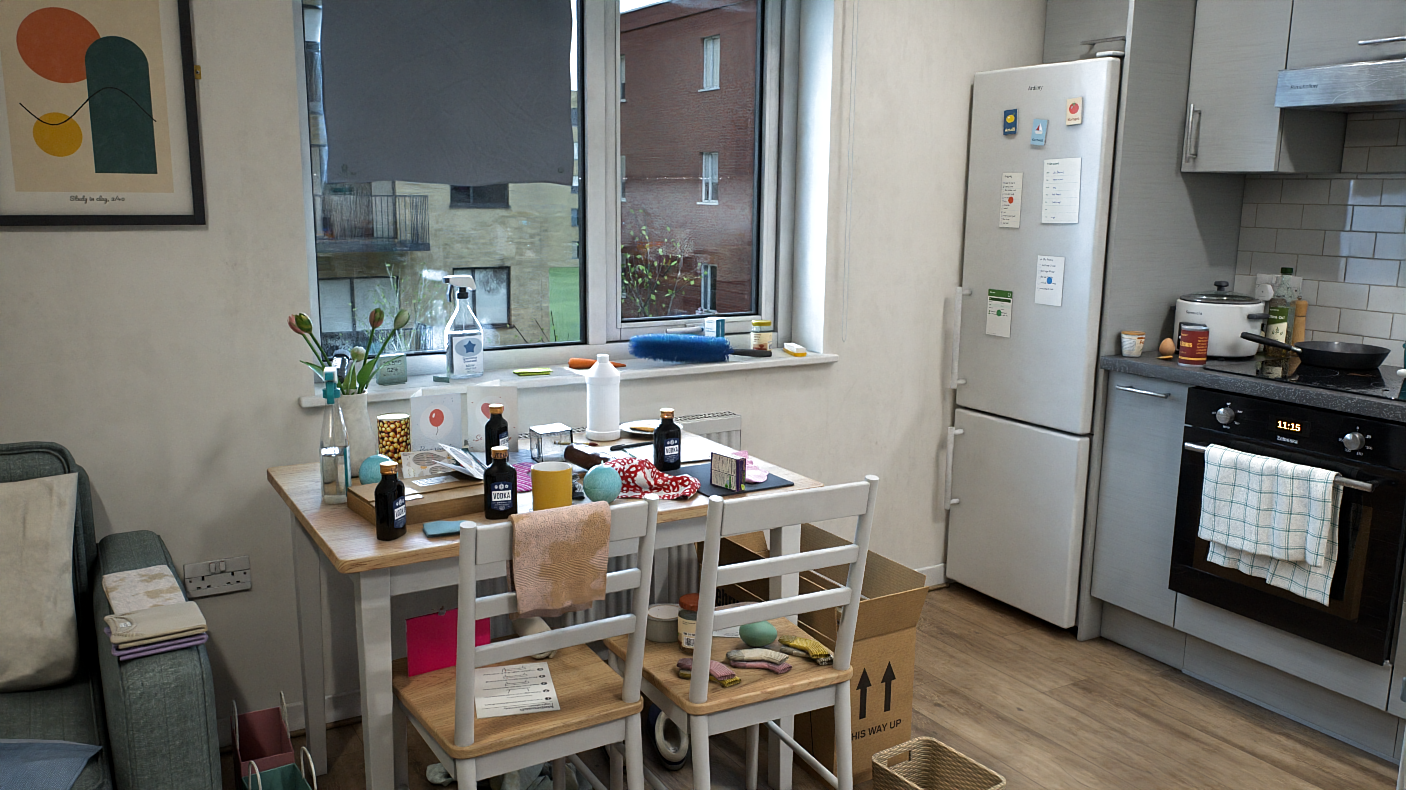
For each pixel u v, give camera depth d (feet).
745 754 9.031
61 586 6.904
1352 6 9.350
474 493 7.217
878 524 12.287
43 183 7.669
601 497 7.361
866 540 6.848
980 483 12.198
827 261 11.299
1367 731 9.189
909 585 8.743
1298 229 11.008
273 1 8.250
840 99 11.036
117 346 8.114
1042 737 9.373
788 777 8.463
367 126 9.313
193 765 6.098
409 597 9.611
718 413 10.737
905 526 12.503
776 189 11.562
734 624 6.597
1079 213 10.708
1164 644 10.837
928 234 11.931
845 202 11.288
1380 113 10.243
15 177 7.580
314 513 7.153
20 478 7.176
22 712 6.476
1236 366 10.072
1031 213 11.226
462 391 9.415
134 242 8.054
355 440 7.964
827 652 7.234
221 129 8.219
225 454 8.629
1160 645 10.879
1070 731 9.484
